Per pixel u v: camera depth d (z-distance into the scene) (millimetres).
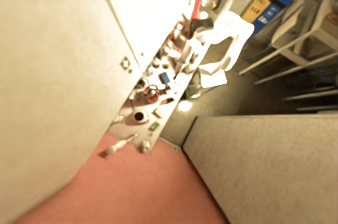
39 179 214
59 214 264
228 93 2047
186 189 673
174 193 574
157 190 528
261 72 2190
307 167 350
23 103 129
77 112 216
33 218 237
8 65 104
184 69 987
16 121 132
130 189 449
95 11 150
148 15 265
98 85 231
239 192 510
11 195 177
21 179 178
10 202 182
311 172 336
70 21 130
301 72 2318
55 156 222
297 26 1487
